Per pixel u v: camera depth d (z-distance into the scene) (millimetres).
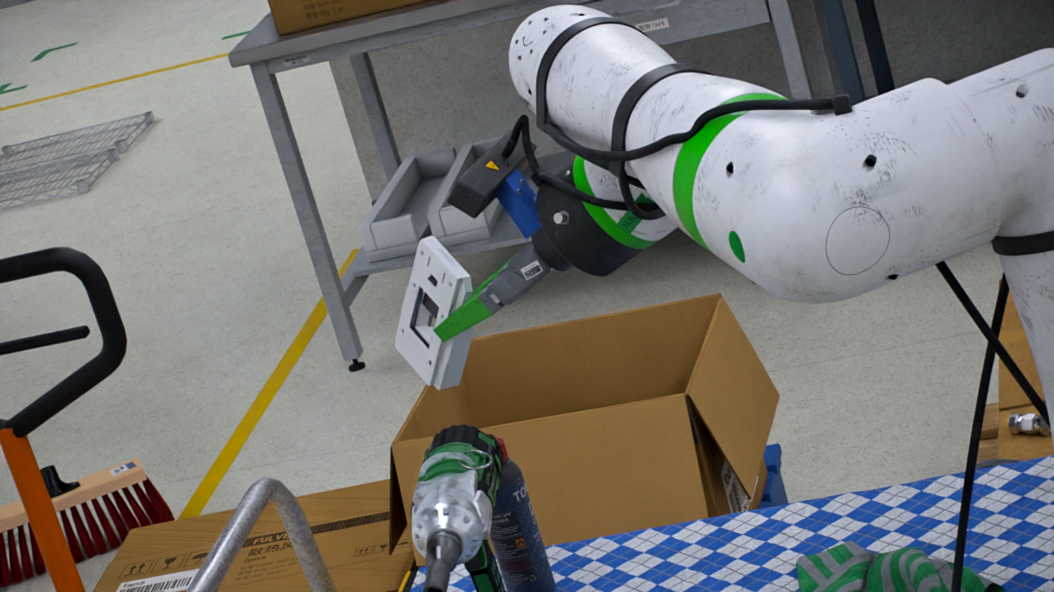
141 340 6486
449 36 6532
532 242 2265
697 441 3874
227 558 2525
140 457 5679
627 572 2604
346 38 5494
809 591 2429
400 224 5857
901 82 6374
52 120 9282
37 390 6336
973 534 2467
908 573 2356
